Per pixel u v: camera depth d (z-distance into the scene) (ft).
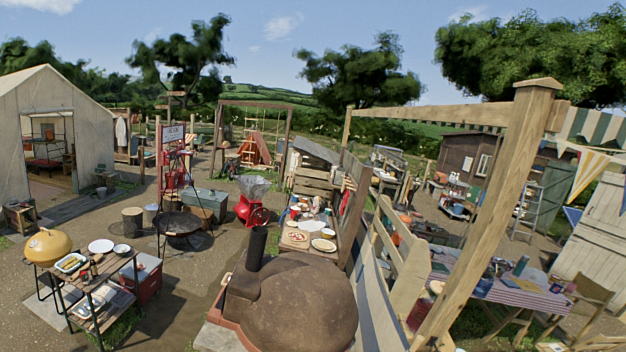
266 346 3.513
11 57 64.539
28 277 9.011
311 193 9.860
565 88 16.591
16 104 11.925
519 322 4.487
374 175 18.968
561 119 1.164
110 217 14.643
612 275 4.695
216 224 14.146
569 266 6.392
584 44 13.482
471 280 1.997
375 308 3.881
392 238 4.568
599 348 2.441
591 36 13.002
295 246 6.518
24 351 5.909
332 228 7.617
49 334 6.632
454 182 15.036
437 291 2.794
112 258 6.569
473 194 14.741
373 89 50.342
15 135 12.327
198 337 4.130
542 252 9.642
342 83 54.880
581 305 5.393
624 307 4.183
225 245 12.111
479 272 1.933
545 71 20.184
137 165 26.746
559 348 3.214
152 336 6.984
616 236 4.700
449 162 19.345
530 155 1.424
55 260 6.813
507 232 12.635
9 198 12.713
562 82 17.364
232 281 4.064
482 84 29.005
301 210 8.994
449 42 33.052
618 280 4.474
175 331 7.206
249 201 13.540
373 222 5.736
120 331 7.026
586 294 3.798
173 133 15.260
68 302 8.006
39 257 6.596
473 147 15.540
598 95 16.616
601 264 5.129
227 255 11.290
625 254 4.337
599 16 15.730
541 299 3.971
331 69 58.701
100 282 5.621
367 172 5.069
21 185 13.304
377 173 17.691
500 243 11.184
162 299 8.539
